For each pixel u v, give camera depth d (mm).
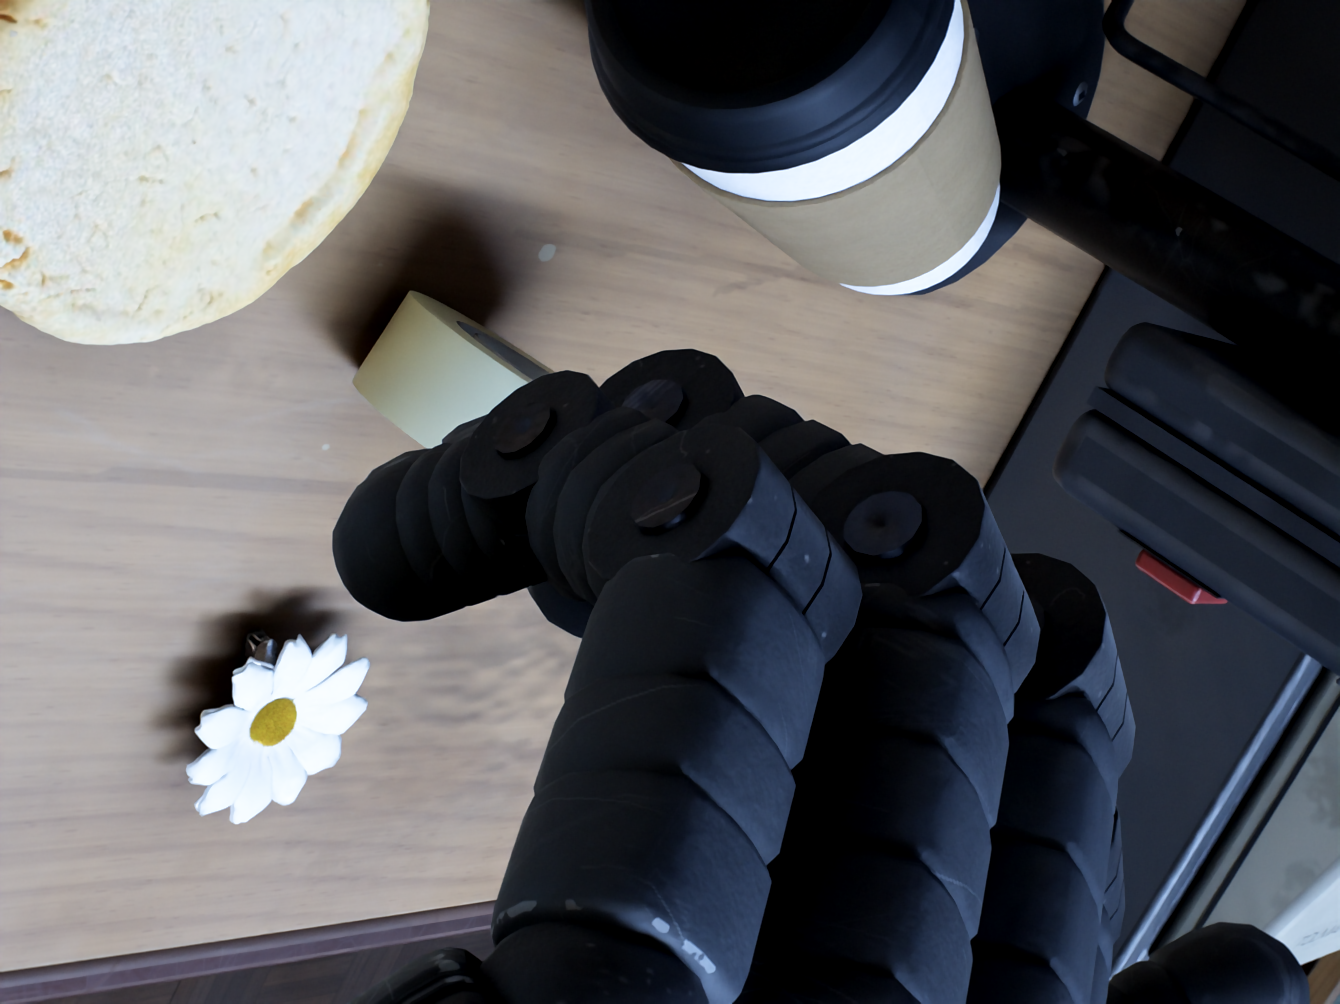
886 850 131
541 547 143
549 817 120
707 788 120
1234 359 489
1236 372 471
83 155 349
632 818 117
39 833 441
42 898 452
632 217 473
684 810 118
